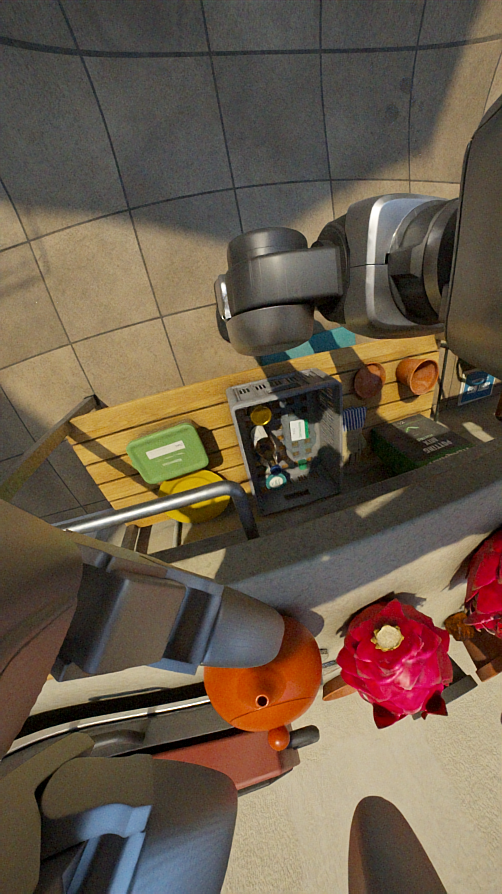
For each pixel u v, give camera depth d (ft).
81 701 0.704
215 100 1.743
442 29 1.849
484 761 1.048
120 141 1.734
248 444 2.743
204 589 0.230
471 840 0.918
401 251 0.507
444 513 0.582
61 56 1.466
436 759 1.082
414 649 0.554
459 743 1.111
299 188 2.274
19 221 1.806
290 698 0.434
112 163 1.801
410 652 0.553
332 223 0.662
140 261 2.281
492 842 0.914
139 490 2.731
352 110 1.975
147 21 1.481
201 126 1.822
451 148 2.299
